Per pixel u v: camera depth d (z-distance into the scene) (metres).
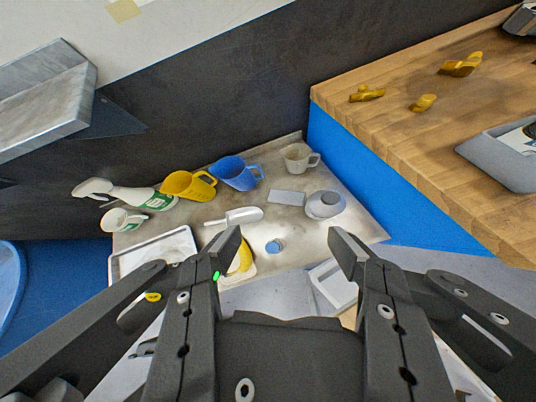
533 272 0.925
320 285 1.006
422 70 0.350
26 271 0.452
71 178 0.473
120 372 1.174
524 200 0.217
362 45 0.366
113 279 0.511
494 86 0.296
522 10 0.307
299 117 0.530
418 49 0.379
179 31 0.253
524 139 0.195
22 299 0.422
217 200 0.580
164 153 0.494
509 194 0.223
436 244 0.323
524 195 0.219
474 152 0.239
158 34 0.249
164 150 0.482
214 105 0.393
